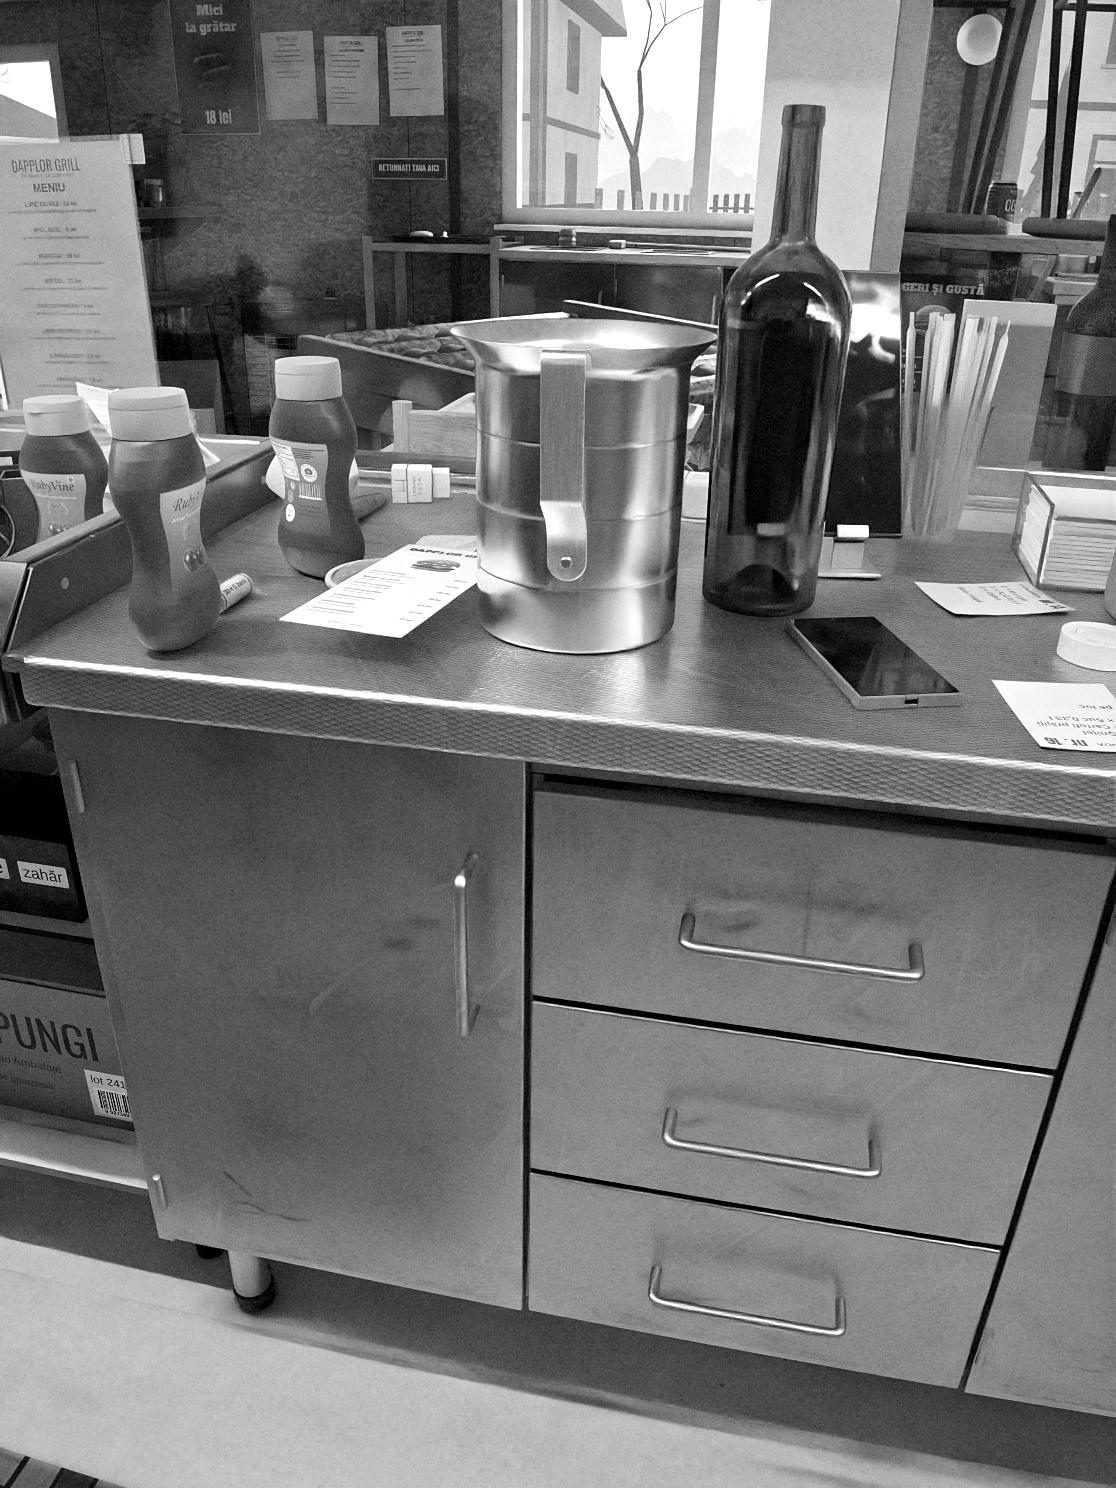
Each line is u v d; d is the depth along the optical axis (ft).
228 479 3.620
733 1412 3.624
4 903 3.570
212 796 2.772
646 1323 3.306
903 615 2.997
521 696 2.464
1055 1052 2.597
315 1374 3.715
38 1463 3.389
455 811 2.643
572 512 2.420
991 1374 3.112
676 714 2.395
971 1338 3.064
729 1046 2.783
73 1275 4.030
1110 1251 2.828
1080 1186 2.755
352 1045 3.046
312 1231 3.433
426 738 2.477
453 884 2.738
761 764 2.338
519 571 2.630
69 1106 4.050
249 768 2.712
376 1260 3.431
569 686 2.519
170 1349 3.779
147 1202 3.781
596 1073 2.910
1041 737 2.315
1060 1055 2.600
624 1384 3.709
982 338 3.360
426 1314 3.935
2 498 3.703
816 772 2.321
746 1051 2.779
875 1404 3.652
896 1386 3.710
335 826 2.734
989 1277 2.950
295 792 2.715
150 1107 3.335
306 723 2.524
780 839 2.499
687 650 2.732
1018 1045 2.609
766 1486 3.405
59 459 3.216
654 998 2.765
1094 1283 2.886
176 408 2.448
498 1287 3.369
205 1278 4.040
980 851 2.412
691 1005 2.751
